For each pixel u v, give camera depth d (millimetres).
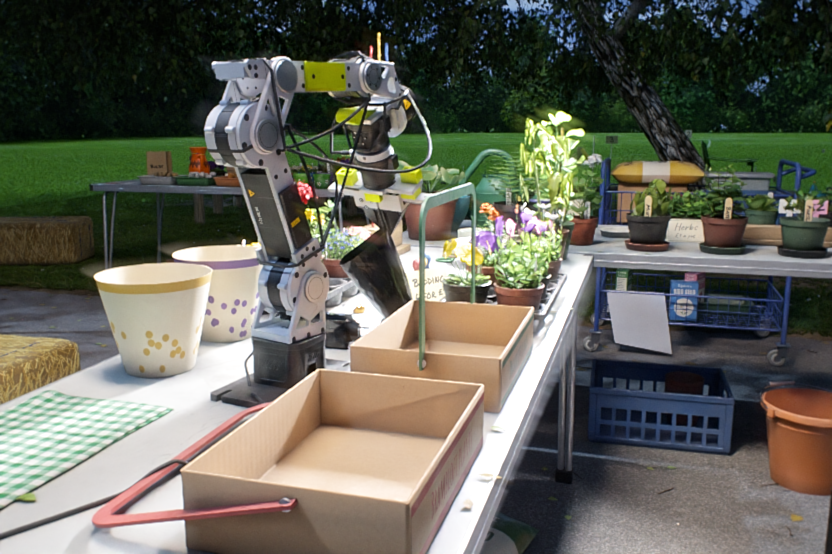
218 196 9269
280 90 992
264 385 1089
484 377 1003
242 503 659
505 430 953
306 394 916
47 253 6007
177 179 4924
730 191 2226
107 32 6273
